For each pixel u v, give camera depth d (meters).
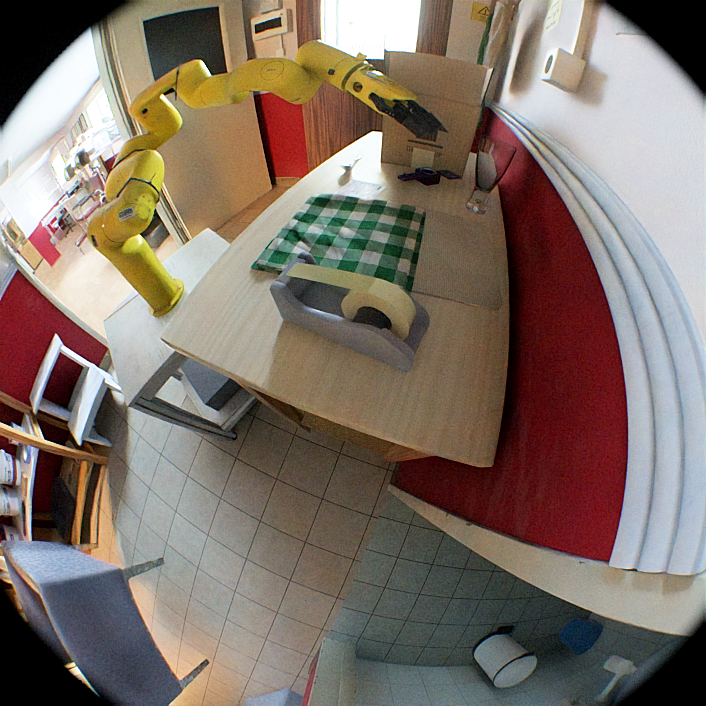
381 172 0.435
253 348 0.246
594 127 0.099
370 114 1.097
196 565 0.652
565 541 0.090
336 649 0.489
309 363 0.241
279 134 1.365
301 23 0.459
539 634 0.461
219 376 0.783
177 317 0.263
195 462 0.865
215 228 1.508
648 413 0.065
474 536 0.188
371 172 0.433
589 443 0.111
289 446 0.929
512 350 0.285
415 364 0.244
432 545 0.766
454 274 0.295
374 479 0.885
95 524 0.596
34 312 0.412
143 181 0.246
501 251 0.331
